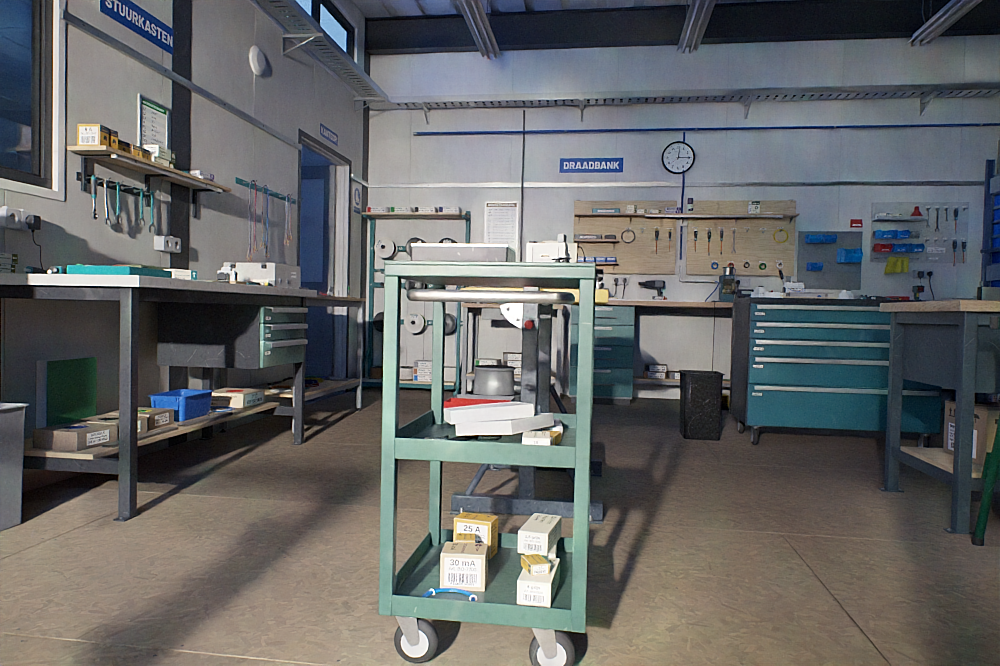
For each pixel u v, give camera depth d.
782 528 2.632
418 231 7.004
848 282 6.420
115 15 3.363
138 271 2.627
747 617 1.844
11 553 2.192
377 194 7.057
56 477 3.072
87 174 3.205
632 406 6.040
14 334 2.834
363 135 6.886
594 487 3.190
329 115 6.029
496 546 1.906
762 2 6.327
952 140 6.271
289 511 2.709
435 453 1.493
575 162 6.759
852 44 6.374
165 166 3.472
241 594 1.919
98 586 1.952
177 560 2.164
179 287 2.743
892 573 2.189
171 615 1.780
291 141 5.256
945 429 3.005
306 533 2.450
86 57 3.187
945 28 5.541
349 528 2.516
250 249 4.574
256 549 2.277
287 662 1.557
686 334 6.648
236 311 3.540
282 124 5.151
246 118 4.585
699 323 6.628
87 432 2.676
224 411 3.697
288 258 5.308
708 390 4.453
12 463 2.428
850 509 2.916
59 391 2.860
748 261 6.498
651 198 6.666
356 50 6.638
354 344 6.799
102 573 2.046
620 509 2.839
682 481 3.344
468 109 6.902
